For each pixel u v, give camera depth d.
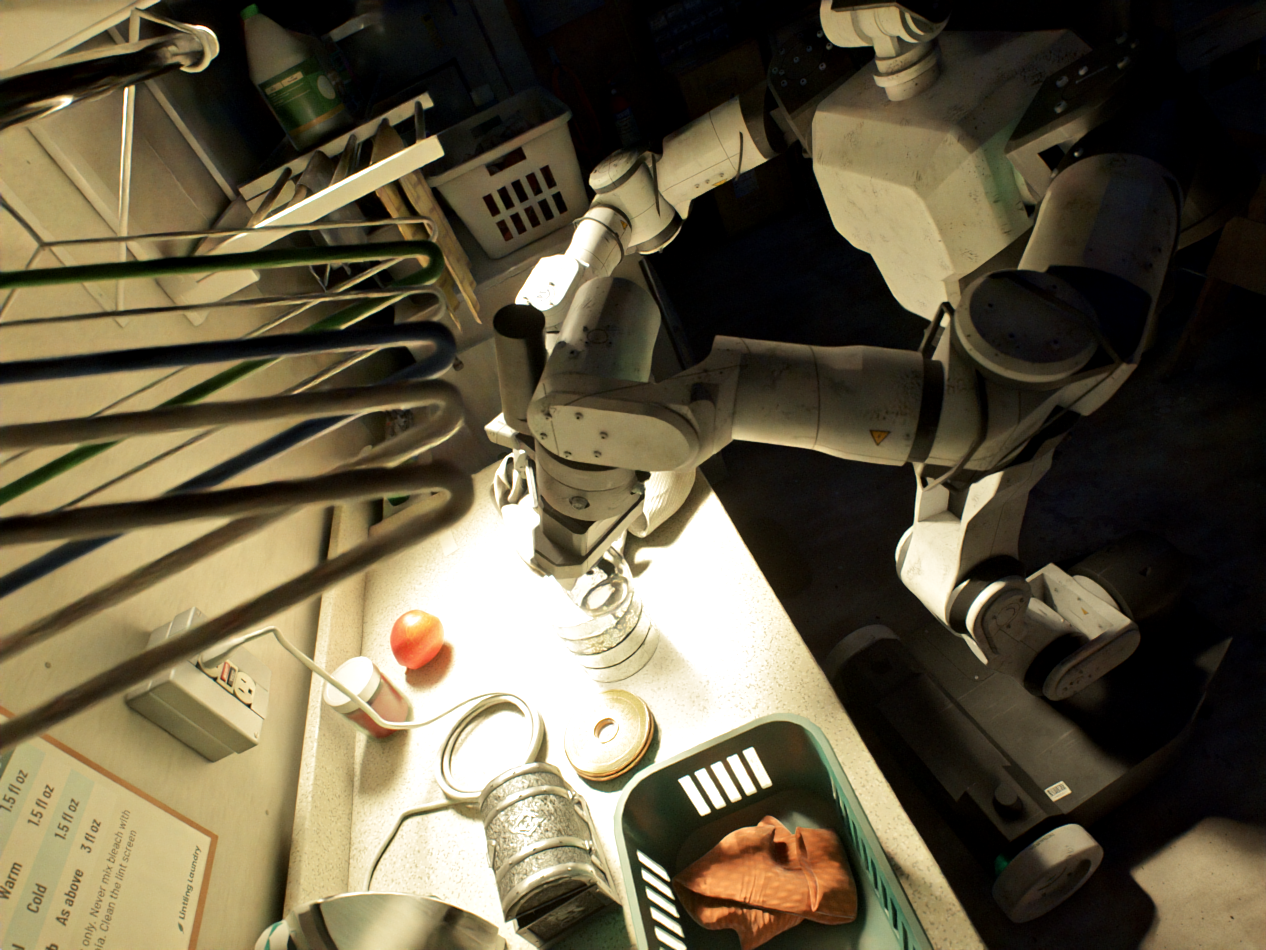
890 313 2.799
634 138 3.650
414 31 2.850
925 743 1.384
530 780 0.695
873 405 0.426
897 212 0.719
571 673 0.904
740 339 0.462
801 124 0.859
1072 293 0.410
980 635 1.086
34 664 0.598
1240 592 1.552
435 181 1.745
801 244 3.486
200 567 0.869
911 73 0.670
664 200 1.009
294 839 0.773
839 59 0.825
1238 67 3.210
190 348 0.280
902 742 1.407
